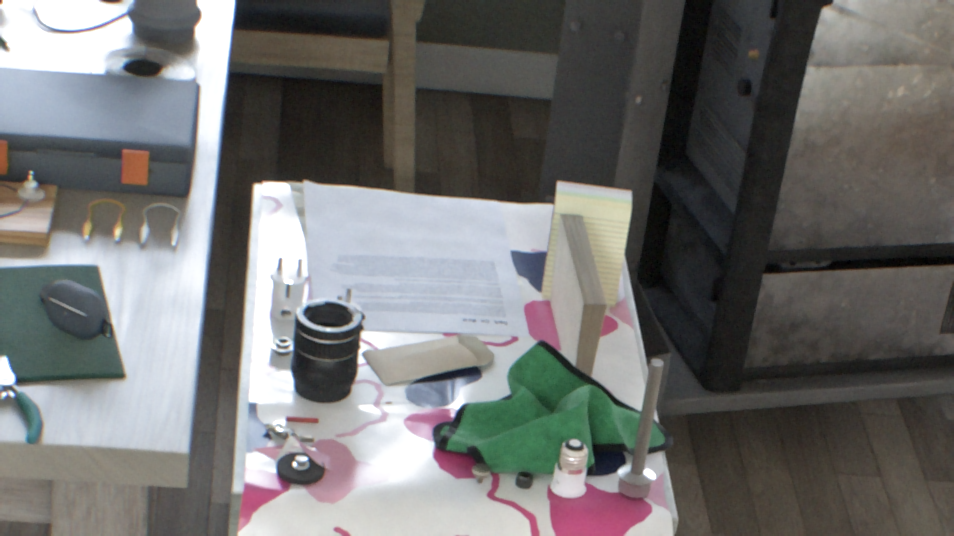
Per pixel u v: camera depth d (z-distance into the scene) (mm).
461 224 2478
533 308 2361
